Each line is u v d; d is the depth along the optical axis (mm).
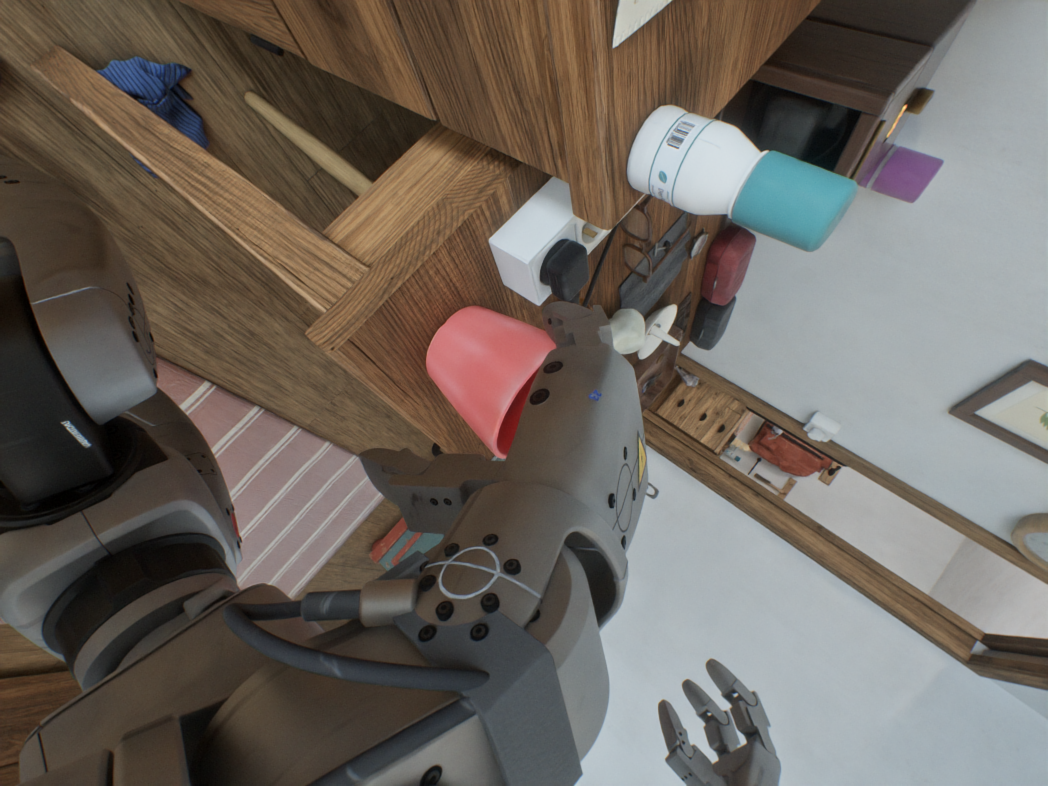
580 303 554
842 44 427
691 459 2348
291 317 1177
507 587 115
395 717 97
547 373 189
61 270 270
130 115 533
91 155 744
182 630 237
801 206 217
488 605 110
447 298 372
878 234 735
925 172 548
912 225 690
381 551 2124
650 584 2213
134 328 290
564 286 369
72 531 262
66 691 1196
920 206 662
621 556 144
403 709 98
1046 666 1496
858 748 1835
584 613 114
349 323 324
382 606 118
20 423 248
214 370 1105
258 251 396
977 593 3617
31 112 673
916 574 4293
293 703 100
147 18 705
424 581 121
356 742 91
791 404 1271
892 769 1791
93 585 267
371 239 392
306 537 1746
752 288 1022
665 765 1944
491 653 100
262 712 100
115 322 272
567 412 168
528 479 157
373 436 1708
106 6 669
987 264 662
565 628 109
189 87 785
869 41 422
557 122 263
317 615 119
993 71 507
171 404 521
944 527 4383
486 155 359
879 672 1909
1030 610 3029
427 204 394
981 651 1835
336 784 79
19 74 646
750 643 2040
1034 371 717
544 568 121
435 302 364
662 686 2050
